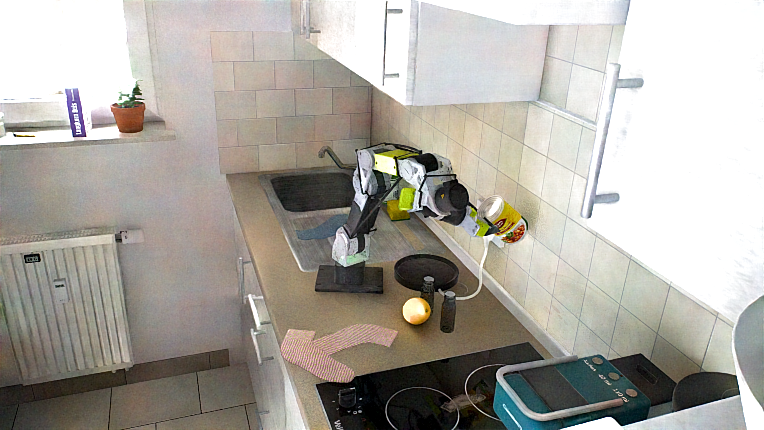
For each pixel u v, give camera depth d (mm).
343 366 1308
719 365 961
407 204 1291
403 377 1283
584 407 865
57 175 2153
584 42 1187
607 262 1189
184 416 2412
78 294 2247
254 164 2386
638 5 618
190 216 2380
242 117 2297
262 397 2089
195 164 2306
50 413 2395
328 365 1309
